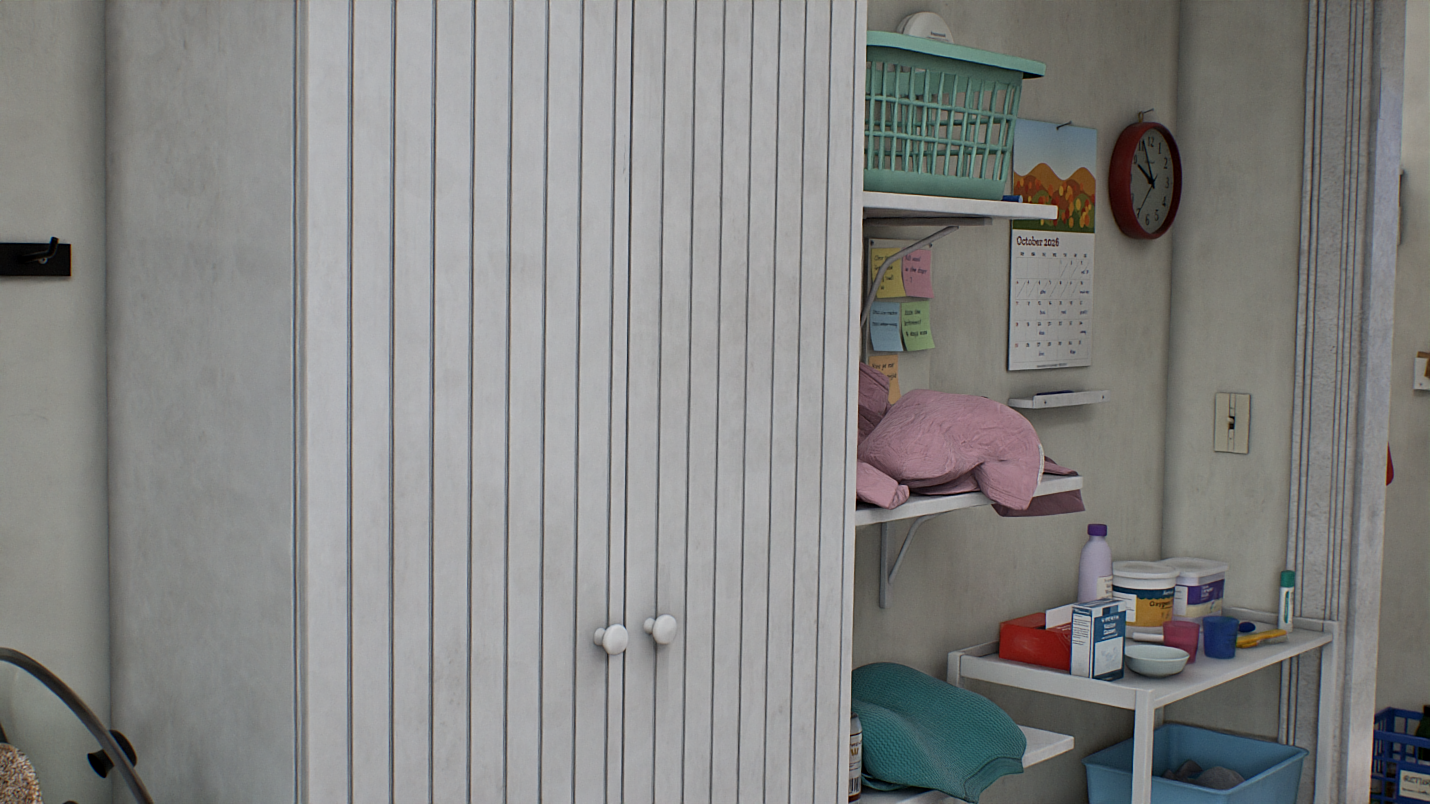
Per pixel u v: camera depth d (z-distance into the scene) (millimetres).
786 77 1972
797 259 2008
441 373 1625
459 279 1634
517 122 1675
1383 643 5046
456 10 1610
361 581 1571
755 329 1960
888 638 2781
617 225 1786
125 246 1702
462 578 1660
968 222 2493
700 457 1904
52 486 1702
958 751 2461
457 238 1629
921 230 2776
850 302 2088
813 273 2031
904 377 2753
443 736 1655
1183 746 3349
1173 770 3357
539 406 1721
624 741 1844
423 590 1625
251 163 1552
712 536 1927
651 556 1856
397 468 1593
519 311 1693
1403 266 4958
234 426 1588
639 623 1848
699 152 1871
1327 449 3216
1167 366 3436
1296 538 3263
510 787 1724
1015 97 2456
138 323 1692
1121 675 2769
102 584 1749
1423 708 4855
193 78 1608
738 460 1952
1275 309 3287
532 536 1725
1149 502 3416
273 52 1522
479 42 1633
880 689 2562
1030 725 3130
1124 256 3277
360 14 1529
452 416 1638
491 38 1644
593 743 1808
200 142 1605
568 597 1767
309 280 1508
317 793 1548
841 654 2122
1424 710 4849
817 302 2040
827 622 2095
